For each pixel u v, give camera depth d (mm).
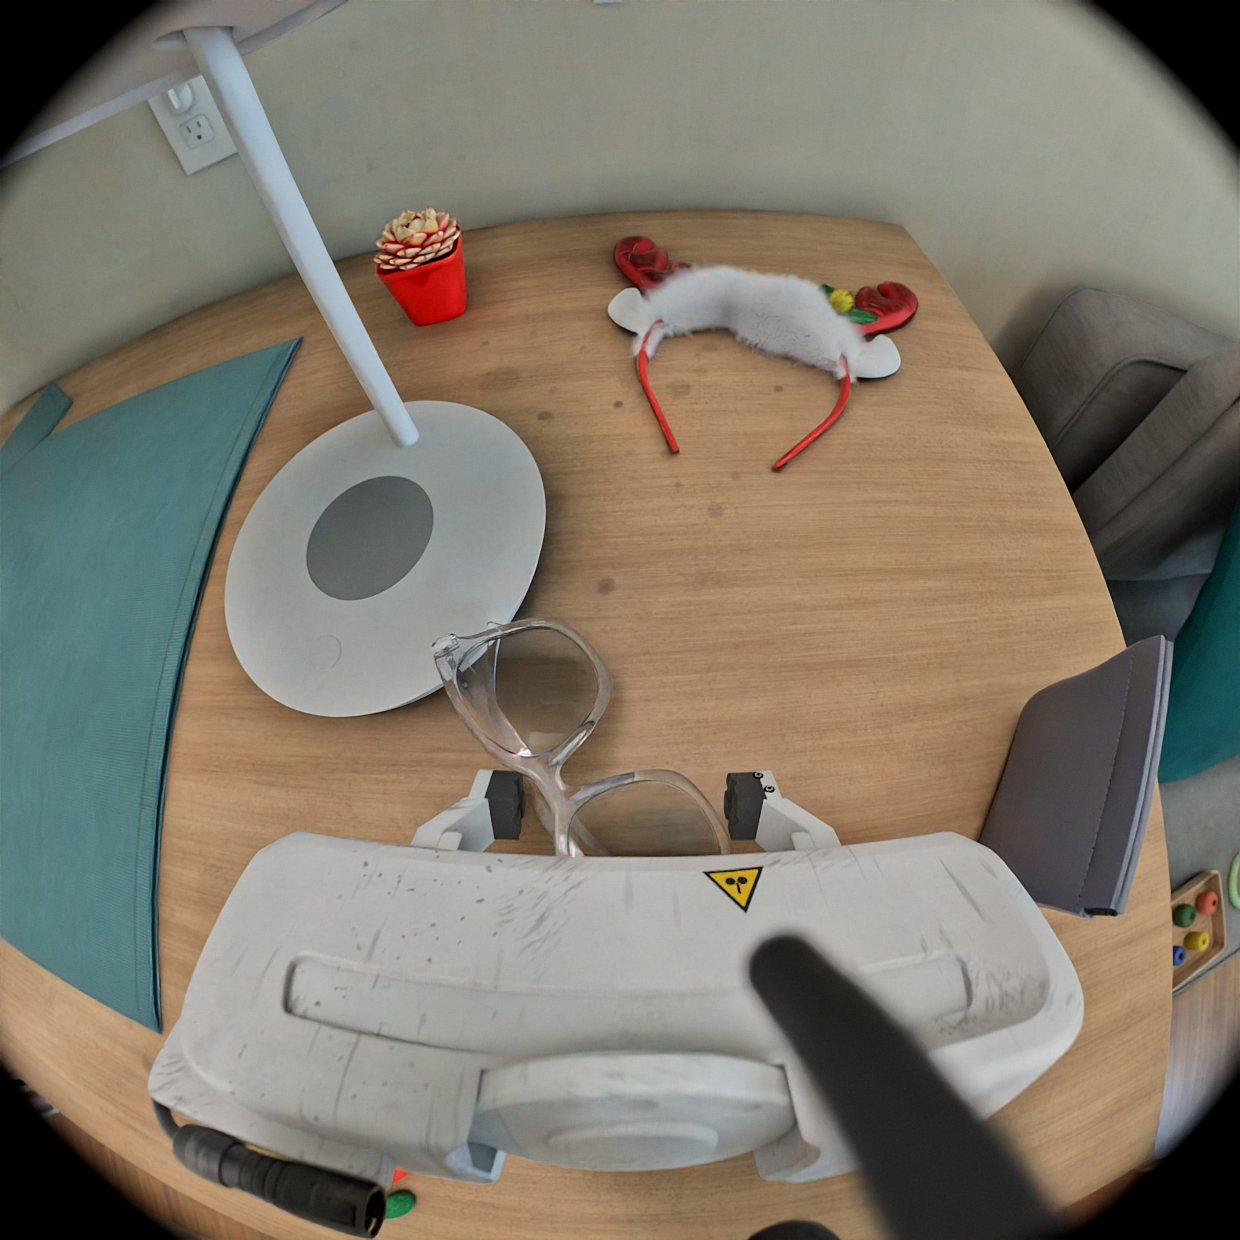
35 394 426
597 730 221
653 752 216
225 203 329
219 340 375
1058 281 422
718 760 213
